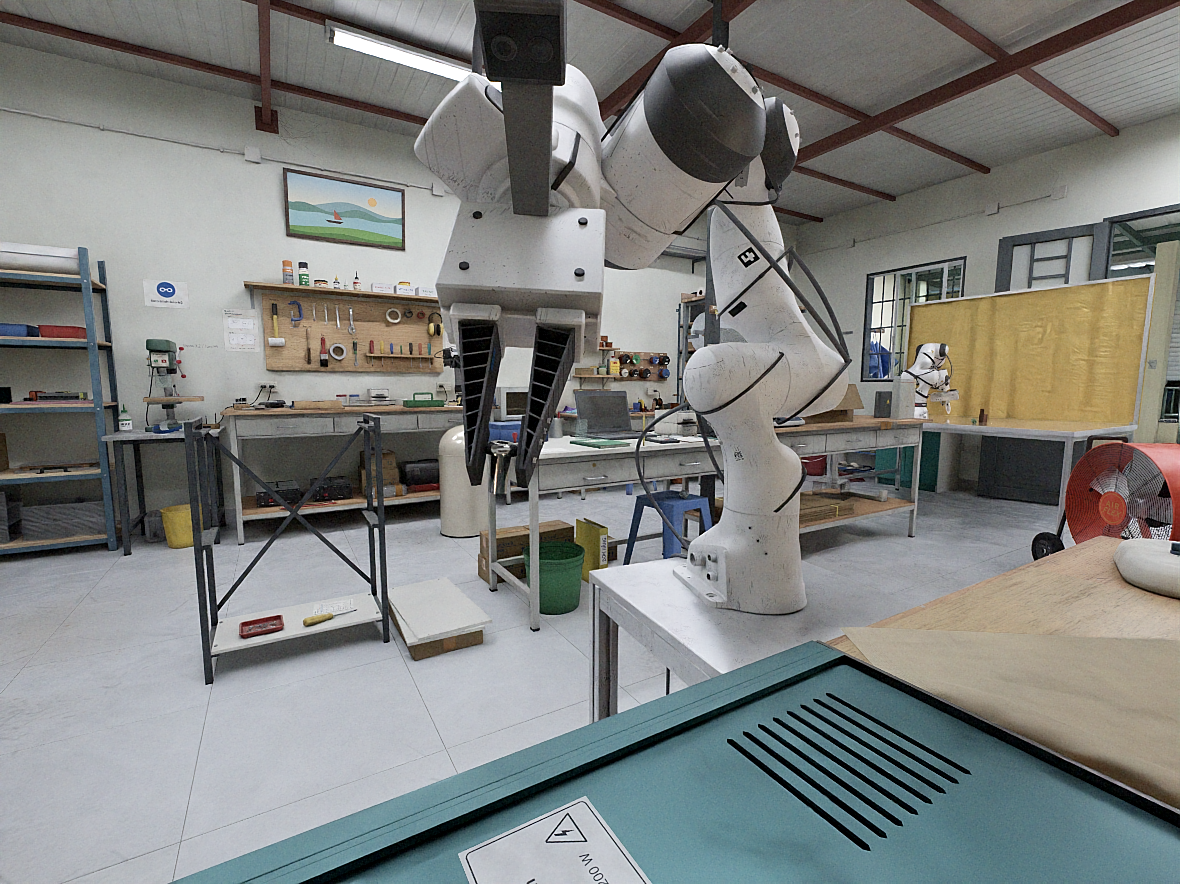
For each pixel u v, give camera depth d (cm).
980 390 454.1
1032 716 36.4
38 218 322.3
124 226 342.6
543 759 19.6
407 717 163.4
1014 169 468.5
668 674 105.8
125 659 197.2
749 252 76.8
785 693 24.5
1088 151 426.1
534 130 30.1
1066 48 289.2
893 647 49.3
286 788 134.6
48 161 322.1
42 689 177.8
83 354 338.6
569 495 488.1
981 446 480.8
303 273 381.3
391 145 418.0
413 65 311.8
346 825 16.6
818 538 353.8
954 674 44.8
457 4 276.2
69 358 335.5
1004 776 19.3
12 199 316.0
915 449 350.5
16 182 316.1
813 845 16.4
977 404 456.2
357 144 405.9
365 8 279.3
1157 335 571.6
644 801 18.1
